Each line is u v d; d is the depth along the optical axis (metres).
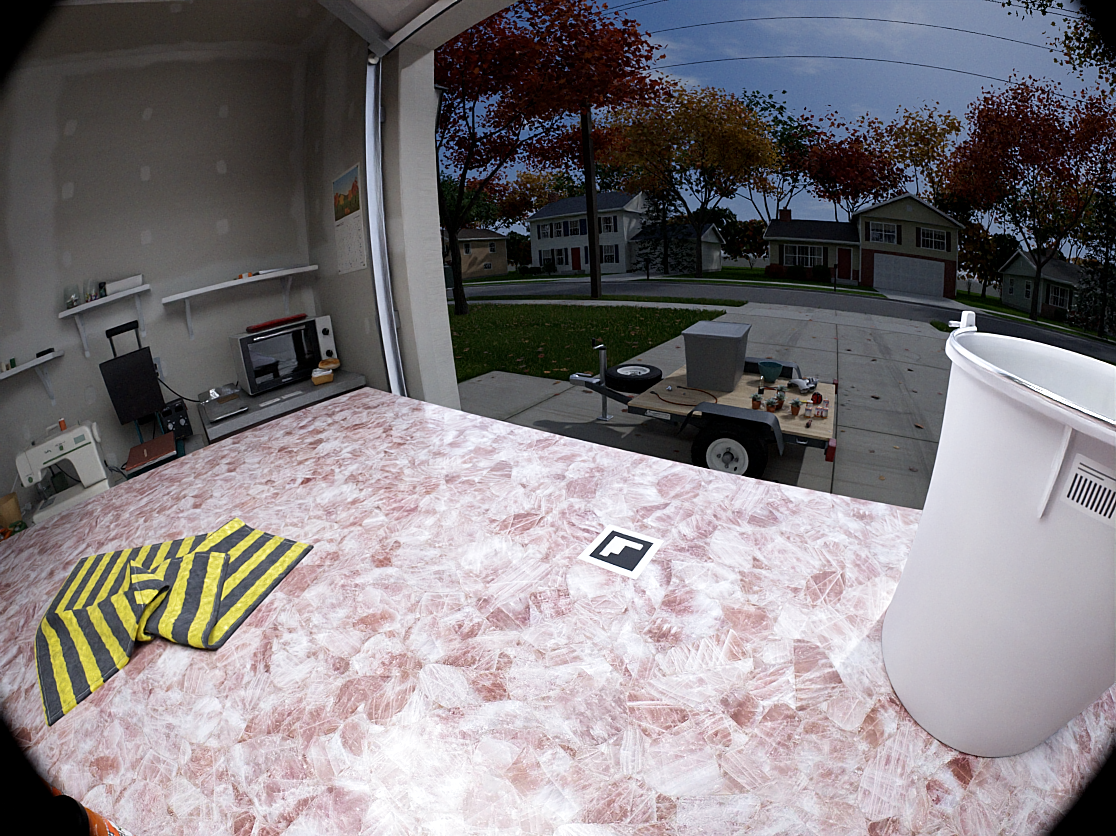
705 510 0.534
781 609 0.348
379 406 1.043
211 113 1.092
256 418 1.212
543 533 0.515
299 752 0.201
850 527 0.447
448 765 0.219
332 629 0.346
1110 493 0.067
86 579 0.286
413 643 0.341
